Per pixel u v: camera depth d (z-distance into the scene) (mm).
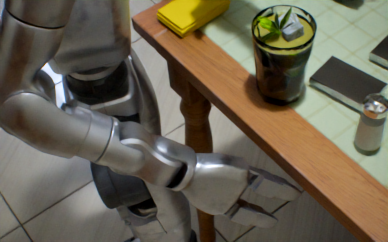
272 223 894
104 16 746
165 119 1889
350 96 887
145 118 1157
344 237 1596
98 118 729
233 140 1821
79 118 705
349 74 914
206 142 1256
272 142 859
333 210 801
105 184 909
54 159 1818
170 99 1940
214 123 1867
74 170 1788
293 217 1643
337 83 904
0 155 1841
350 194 798
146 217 987
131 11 2224
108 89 915
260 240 1606
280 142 858
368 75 910
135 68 1070
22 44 626
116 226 1660
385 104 780
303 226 1624
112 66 895
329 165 829
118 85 922
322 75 916
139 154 747
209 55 977
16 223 1686
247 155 1783
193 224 1649
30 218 1694
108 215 1683
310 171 824
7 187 1764
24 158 1828
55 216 1692
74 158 1816
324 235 1604
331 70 922
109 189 910
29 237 1659
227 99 915
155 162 762
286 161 841
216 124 1864
